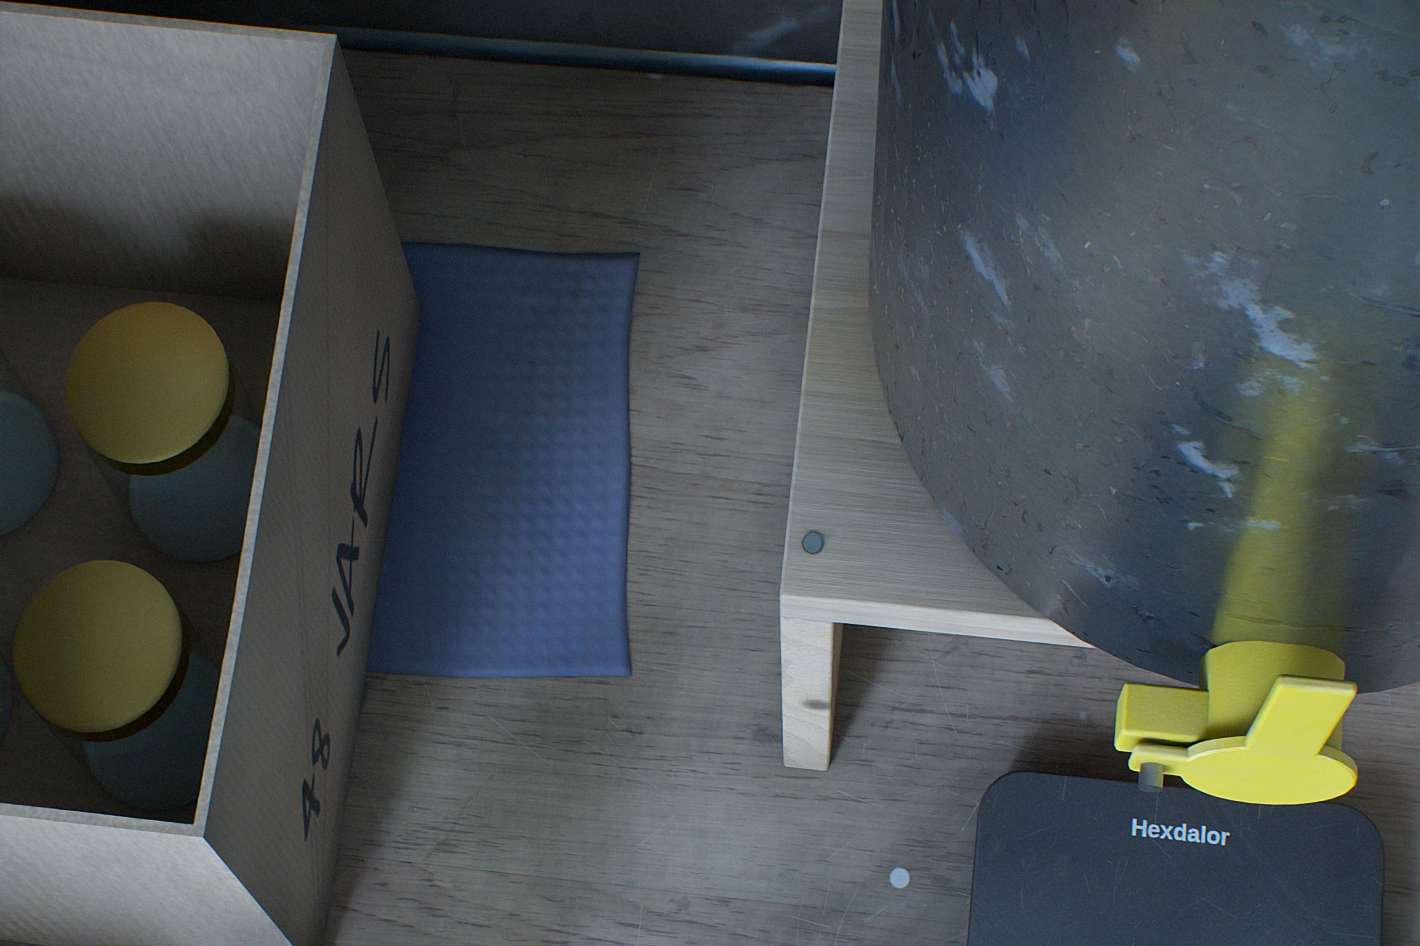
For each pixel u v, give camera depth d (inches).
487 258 45.36
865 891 41.57
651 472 43.98
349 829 42.50
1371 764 41.59
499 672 43.08
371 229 40.40
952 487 33.62
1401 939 40.72
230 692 34.29
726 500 43.73
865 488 35.17
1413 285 23.11
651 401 44.37
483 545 43.78
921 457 34.31
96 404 40.07
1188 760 32.08
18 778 42.90
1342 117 21.07
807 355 35.82
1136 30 21.80
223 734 34.16
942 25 25.49
